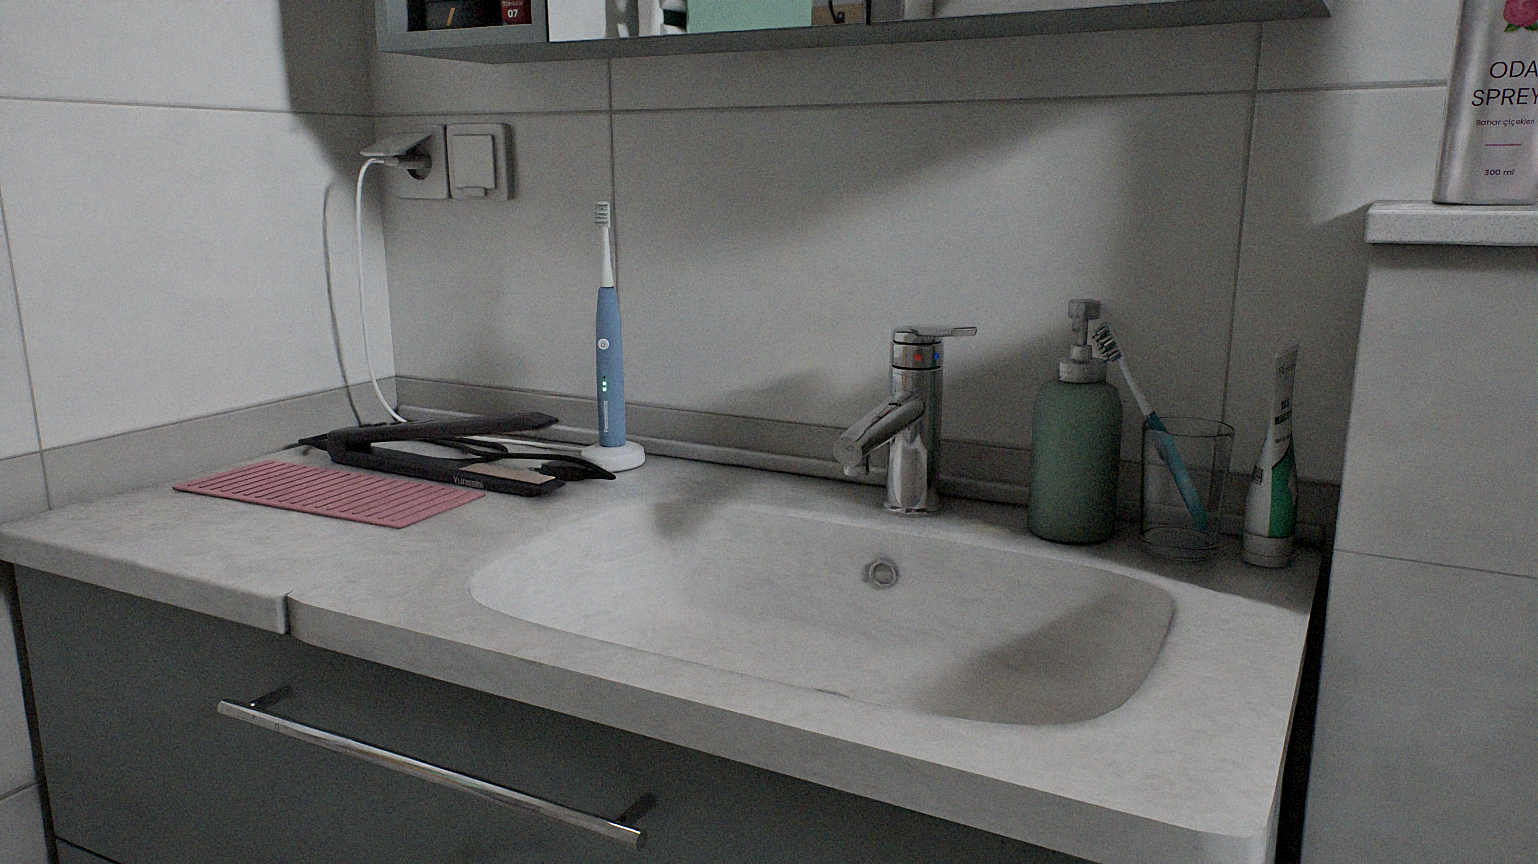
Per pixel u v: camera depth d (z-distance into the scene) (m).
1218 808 0.548
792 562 1.014
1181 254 0.926
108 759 0.986
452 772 0.724
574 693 0.699
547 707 0.712
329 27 1.243
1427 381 0.713
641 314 1.188
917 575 0.959
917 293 1.039
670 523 1.050
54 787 1.037
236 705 0.816
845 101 1.035
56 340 1.026
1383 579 0.748
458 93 1.243
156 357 1.109
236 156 1.161
